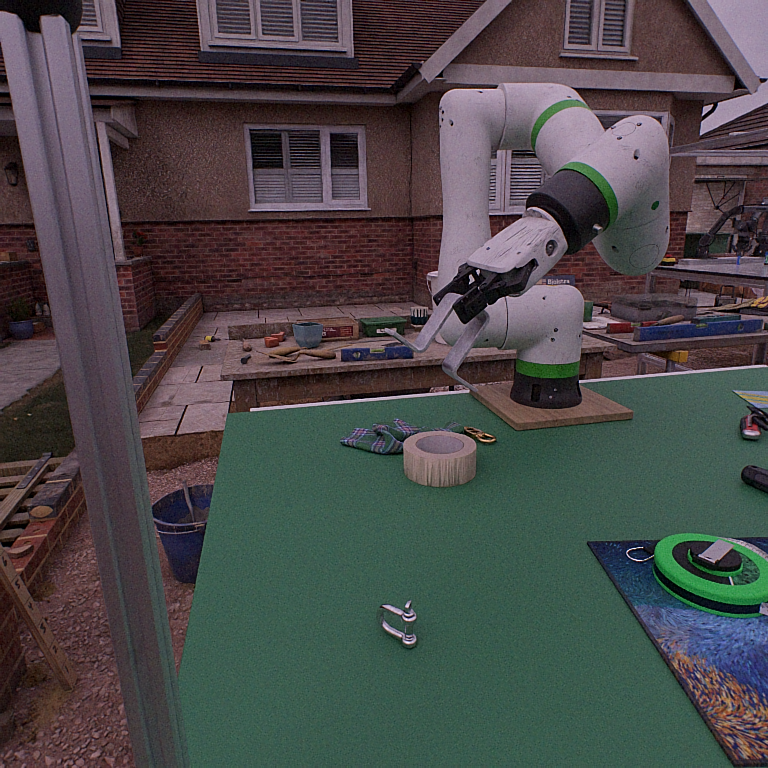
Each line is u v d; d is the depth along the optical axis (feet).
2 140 23.241
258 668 1.686
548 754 1.393
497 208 24.290
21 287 23.837
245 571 2.166
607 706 1.527
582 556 2.216
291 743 1.438
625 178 2.281
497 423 3.718
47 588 6.406
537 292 3.710
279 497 2.757
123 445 0.715
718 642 1.734
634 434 3.475
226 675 1.662
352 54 26.361
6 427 11.798
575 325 3.711
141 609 0.779
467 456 2.835
